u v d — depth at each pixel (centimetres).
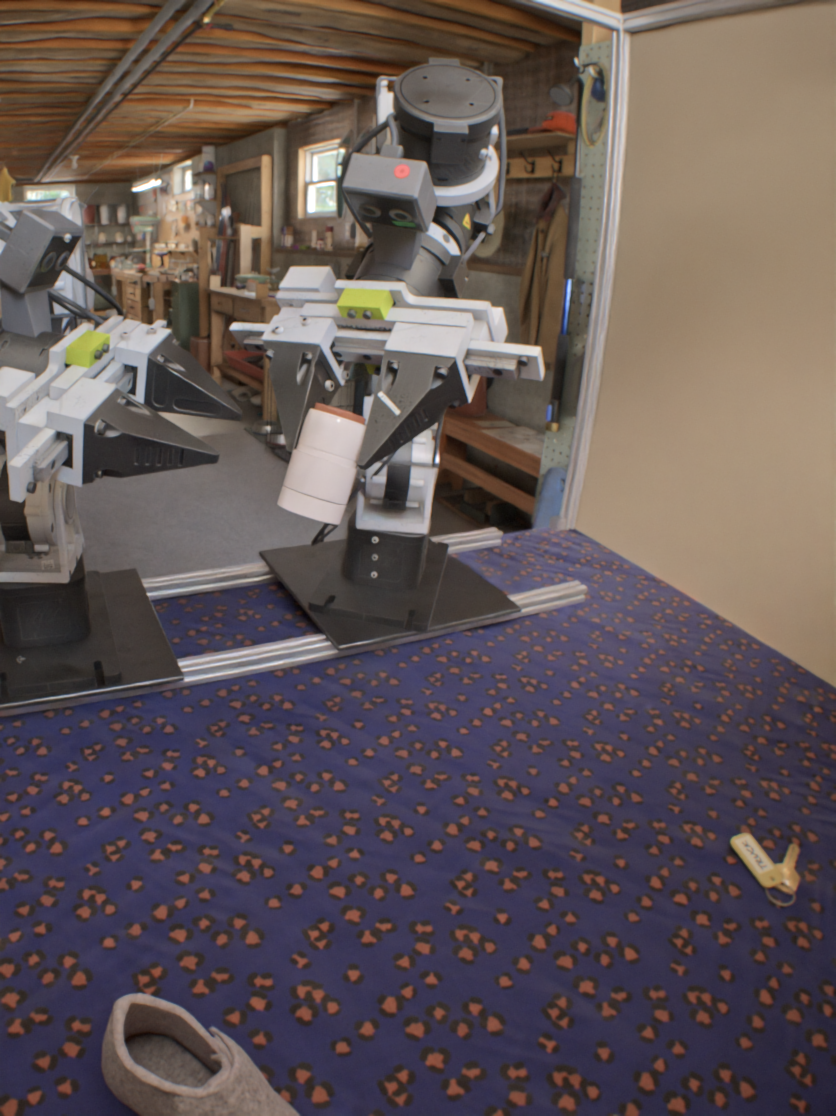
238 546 301.8
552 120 247.5
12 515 57.5
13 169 784.9
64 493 59.4
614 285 83.5
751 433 67.3
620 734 56.2
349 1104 29.7
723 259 66.5
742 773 50.0
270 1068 31.8
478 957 37.7
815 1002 30.4
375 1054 32.3
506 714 59.9
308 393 39.5
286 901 42.5
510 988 35.4
